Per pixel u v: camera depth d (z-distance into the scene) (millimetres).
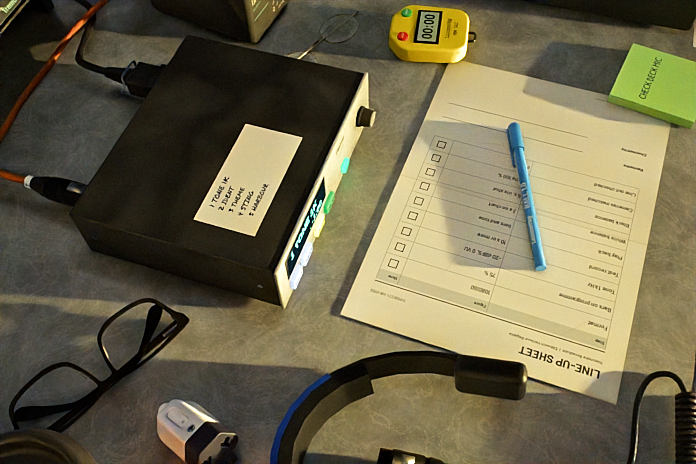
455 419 525
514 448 512
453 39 710
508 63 716
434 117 680
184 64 650
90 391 547
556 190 630
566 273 585
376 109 690
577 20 745
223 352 560
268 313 577
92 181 582
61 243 620
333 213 627
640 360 544
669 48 719
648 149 650
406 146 664
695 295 571
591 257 592
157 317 566
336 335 564
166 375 552
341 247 608
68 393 547
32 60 743
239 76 639
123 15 776
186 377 550
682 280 579
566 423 520
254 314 577
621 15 733
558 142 658
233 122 610
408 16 730
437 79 708
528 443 514
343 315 573
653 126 664
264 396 540
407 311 572
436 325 565
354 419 528
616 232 604
